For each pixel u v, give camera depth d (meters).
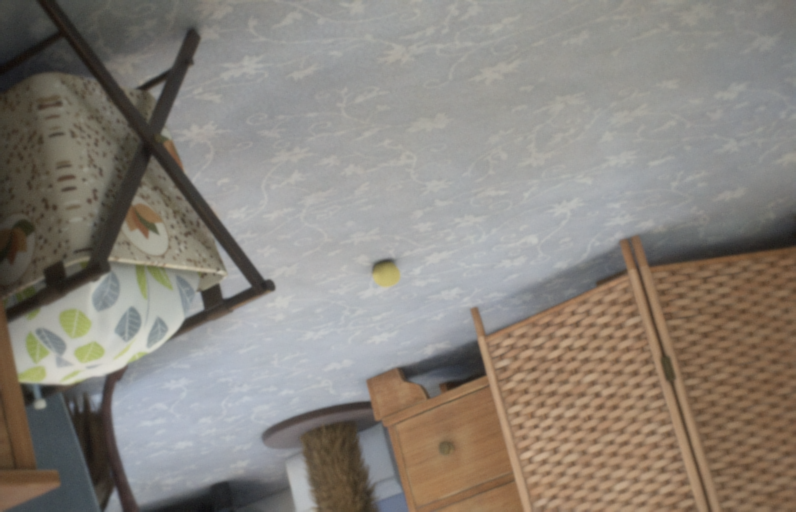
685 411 4.023
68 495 2.900
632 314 4.116
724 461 4.021
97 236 2.363
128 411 4.480
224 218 3.388
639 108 3.376
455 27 2.847
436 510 4.612
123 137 2.495
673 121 3.486
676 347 4.075
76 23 2.531
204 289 2.571
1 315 2.360
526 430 4.258
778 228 4.359
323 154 3.210
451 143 3.311
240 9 2.612
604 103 3.309
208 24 2.632
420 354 4.647
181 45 2.611
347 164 3.283
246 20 2.649
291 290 3.893
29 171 2.415
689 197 3.960
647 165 3.691
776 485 4.042
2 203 2.435
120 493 3.950
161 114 2.509
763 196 4.086
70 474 2.920
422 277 4.034
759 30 3.162
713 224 4.196
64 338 2.436
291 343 4.270
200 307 3.850
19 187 2.421
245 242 3.539
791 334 4.185
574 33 2.981
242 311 3.947
